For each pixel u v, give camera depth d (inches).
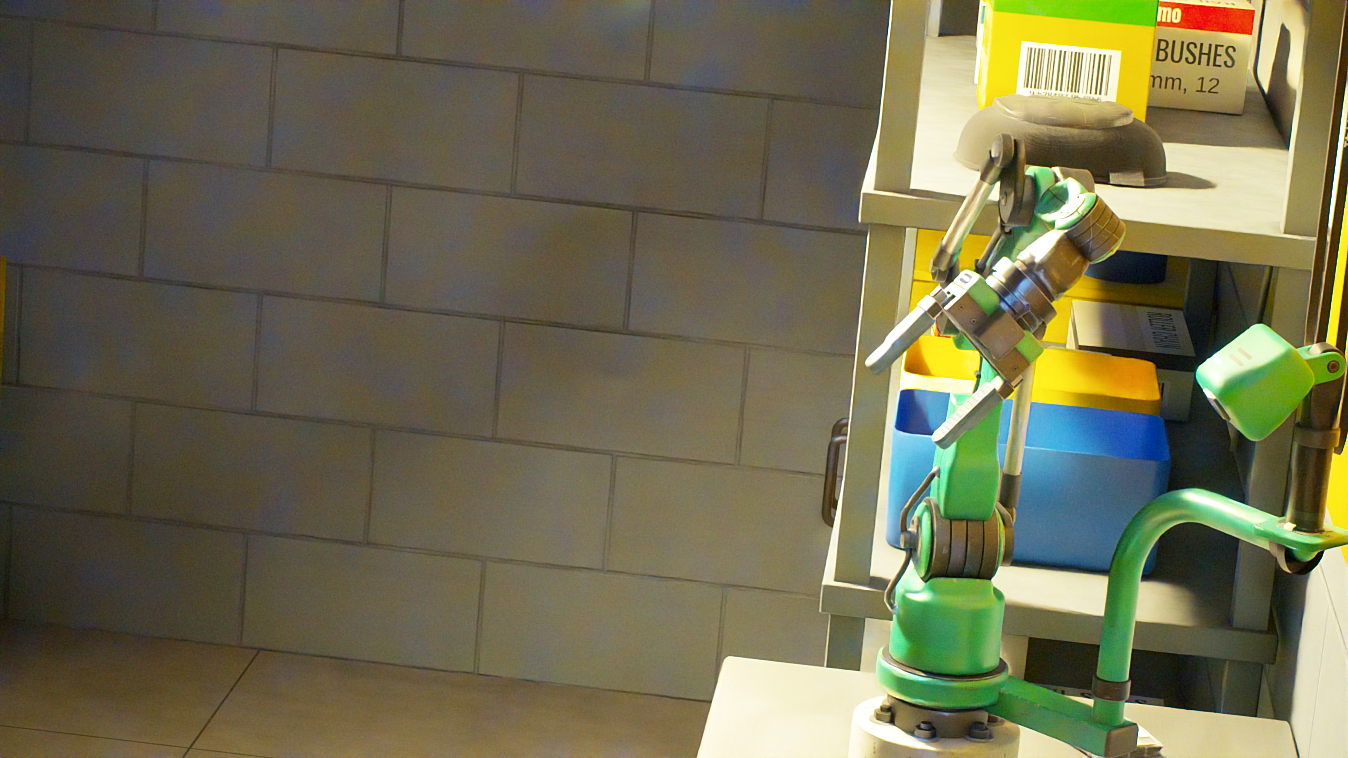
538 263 219.97
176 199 221.36
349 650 227.01
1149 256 179.11
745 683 122.46
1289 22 155.46
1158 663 173.96
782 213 217.72
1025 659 167.62
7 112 221.18
